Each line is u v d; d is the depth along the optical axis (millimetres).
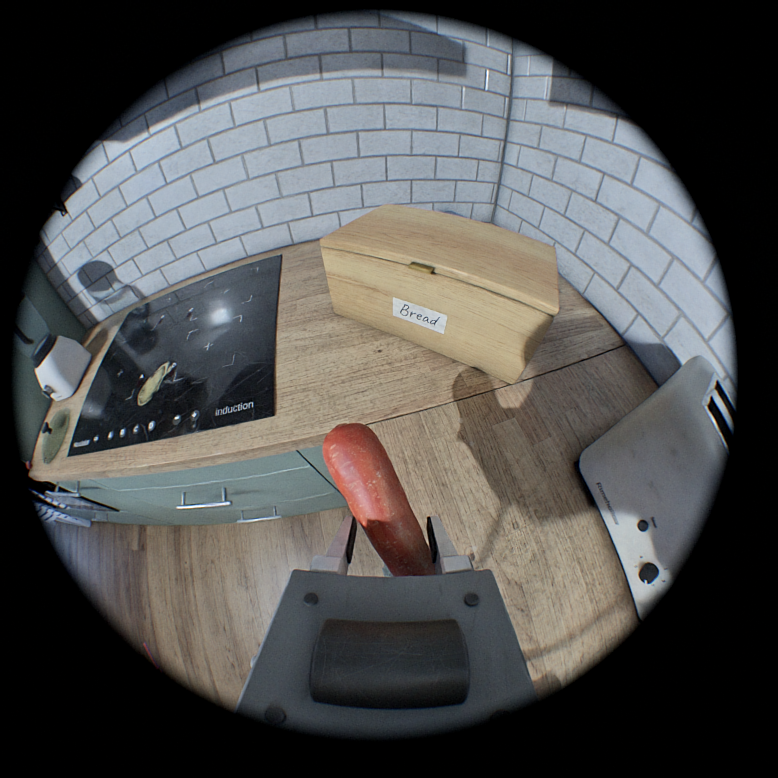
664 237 215
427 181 593
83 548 719
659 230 220
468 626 59
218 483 446
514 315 262
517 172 520
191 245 556
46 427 268
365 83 343
